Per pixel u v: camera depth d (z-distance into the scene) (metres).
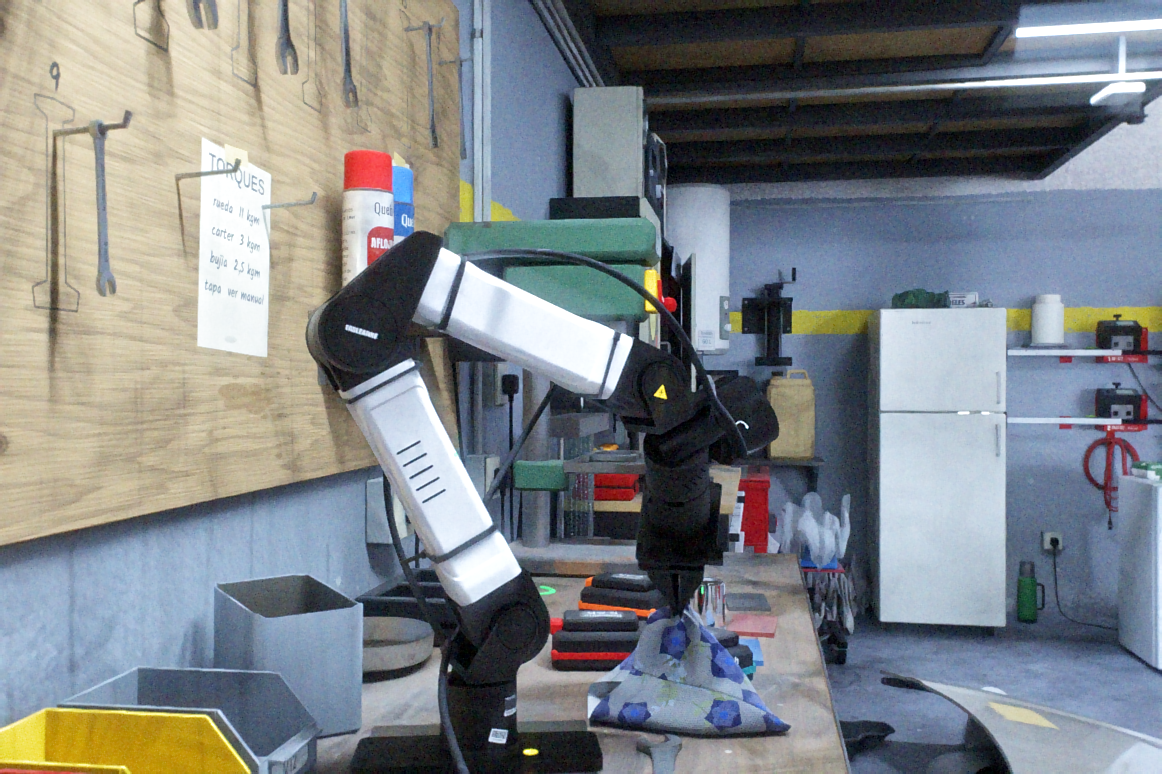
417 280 0.803
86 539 0.923
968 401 5.078
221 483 1.107
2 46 0.792
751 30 3.368
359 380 0.800
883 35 3.642
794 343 5.827
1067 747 2.778
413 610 1.285
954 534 5.092
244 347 1.154
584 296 1.789
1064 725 3.041
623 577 1.445
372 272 0.791
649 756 0.914
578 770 0.841
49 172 0.842
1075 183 5.588
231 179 1.126
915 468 5.119
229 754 0.781
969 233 5.675
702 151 5.213
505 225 1.795
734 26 3.376
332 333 0.781
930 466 5.108
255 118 1.180
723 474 3.742
